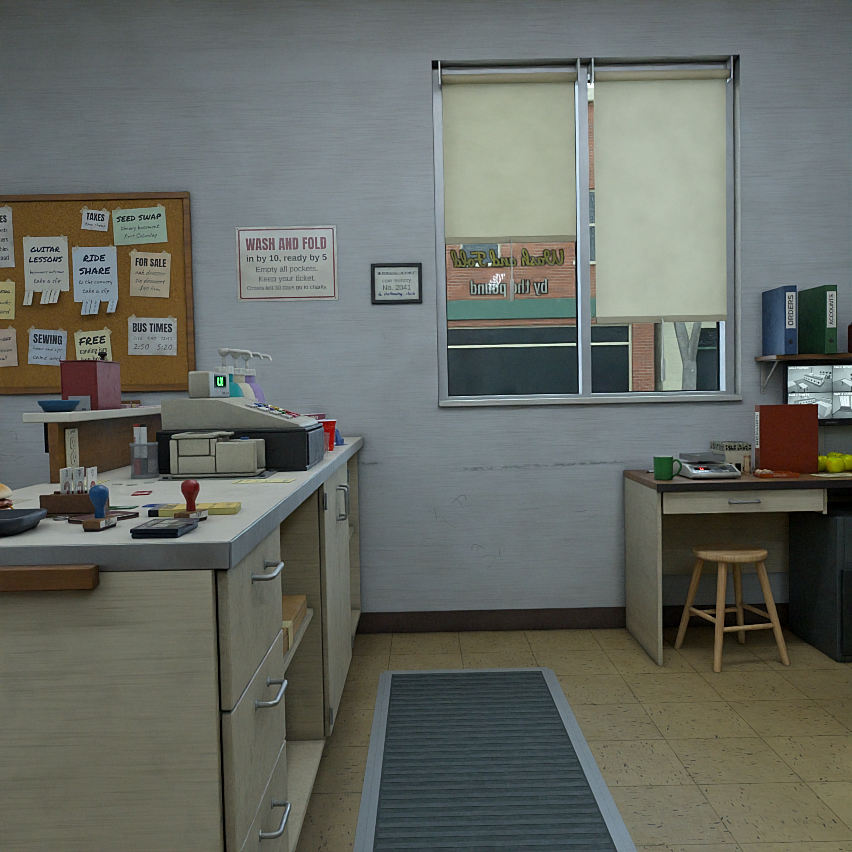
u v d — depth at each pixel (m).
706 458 3.492
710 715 2.839
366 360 3.826
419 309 3.817
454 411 3.839
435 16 3.759
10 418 3.828
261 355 2.964
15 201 3.764
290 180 3.788
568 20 3.763
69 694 1.204
